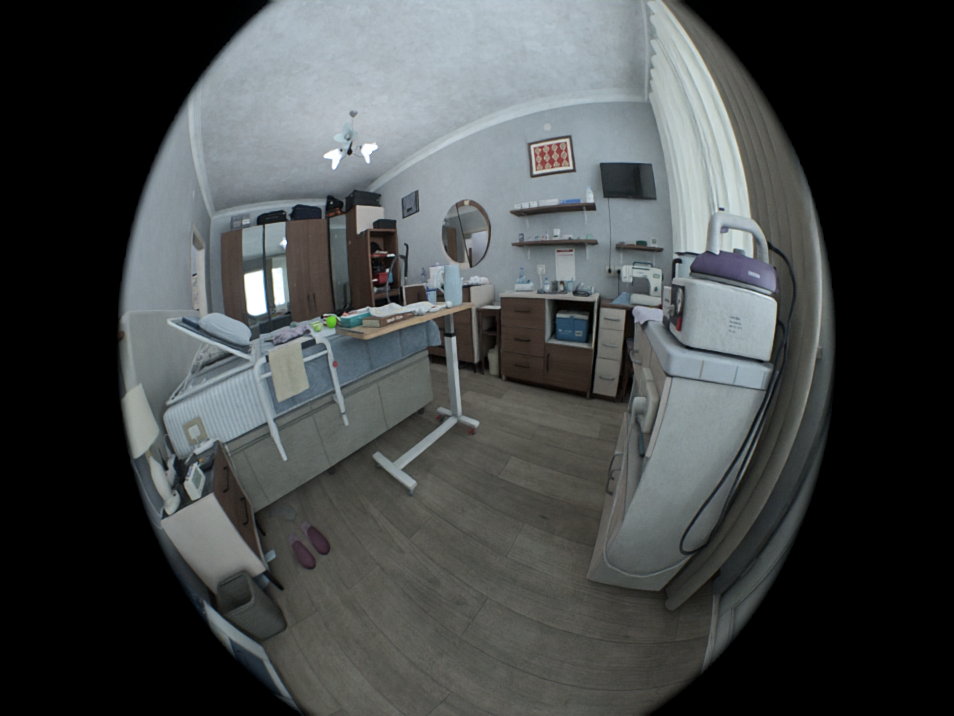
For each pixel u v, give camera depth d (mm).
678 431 330
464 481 1184
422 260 3280
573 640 357
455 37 841
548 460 1273
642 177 1360
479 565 722
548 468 1213
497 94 1614
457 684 254
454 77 1333
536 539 809
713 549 227
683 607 235
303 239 2921
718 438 263
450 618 504
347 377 1182
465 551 787
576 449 1319
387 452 1409
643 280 1711
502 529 883
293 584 442
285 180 2119
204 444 380
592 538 744
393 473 1123
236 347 703
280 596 349
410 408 1651
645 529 397
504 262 2539
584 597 506
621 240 1748
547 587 590
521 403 1926
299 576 495
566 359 1875
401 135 2206
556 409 1781
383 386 1426
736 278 215
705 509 278
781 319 138
